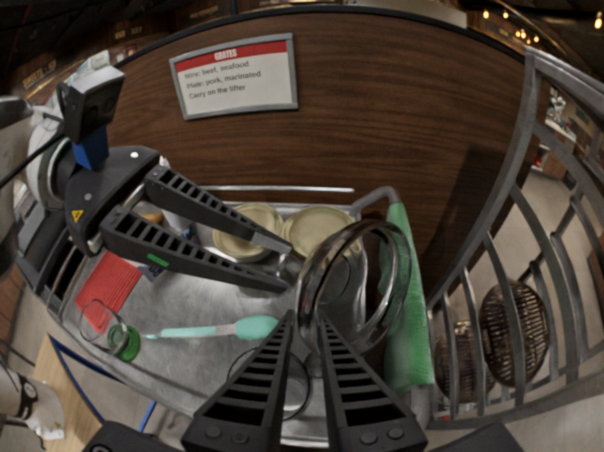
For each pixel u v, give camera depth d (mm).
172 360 325
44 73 1068
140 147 163
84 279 442
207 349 345
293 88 492
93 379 805
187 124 594
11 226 74
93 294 407
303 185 712
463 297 1195
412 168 614
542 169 2043
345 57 433
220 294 425
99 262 481
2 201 51
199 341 355
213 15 4079
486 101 420
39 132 82
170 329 354
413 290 295
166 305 406
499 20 2250
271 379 72
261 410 54
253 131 599
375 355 1041
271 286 155
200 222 177
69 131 85
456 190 637
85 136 98
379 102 499
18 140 60
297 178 696
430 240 810
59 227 583
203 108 550
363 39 395
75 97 71
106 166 132
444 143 539
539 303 352
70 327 329
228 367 324
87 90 73
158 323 376
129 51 3231
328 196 730
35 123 79
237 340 359
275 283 155
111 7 1360
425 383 202
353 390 64
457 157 559
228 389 63
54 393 147
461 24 1254
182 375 307
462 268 458
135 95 519
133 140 640
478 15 2501
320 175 678
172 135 623
